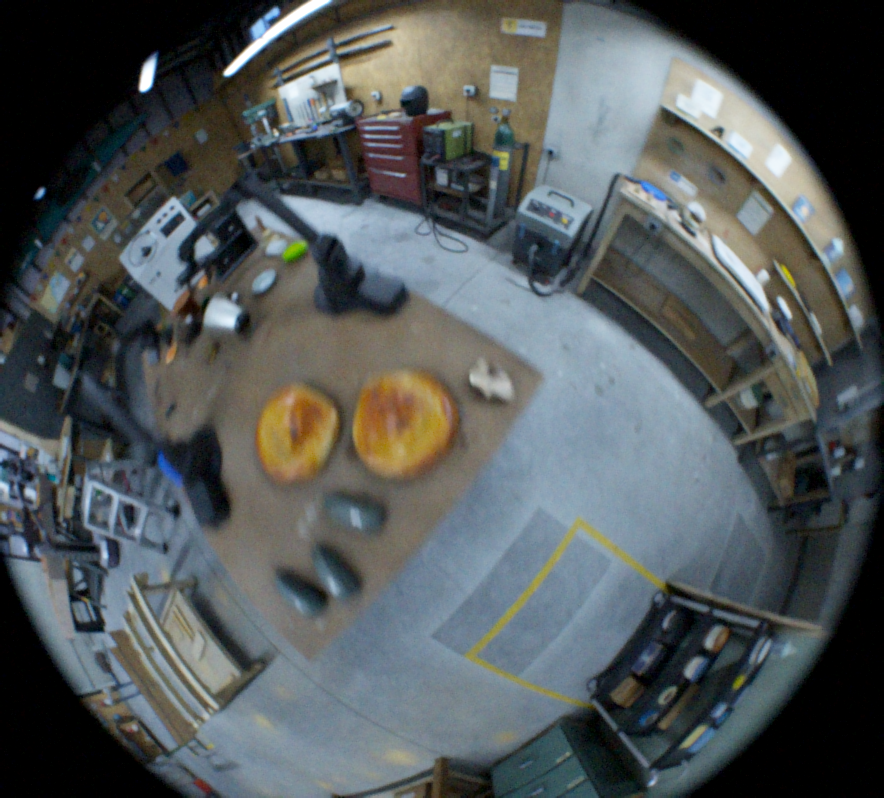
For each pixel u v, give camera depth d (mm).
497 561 1159
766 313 555
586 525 1177
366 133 1288
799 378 438
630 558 1091
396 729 812
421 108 1041
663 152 574
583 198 1307
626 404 1358
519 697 874
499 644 1012
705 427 1271
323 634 418
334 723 808
